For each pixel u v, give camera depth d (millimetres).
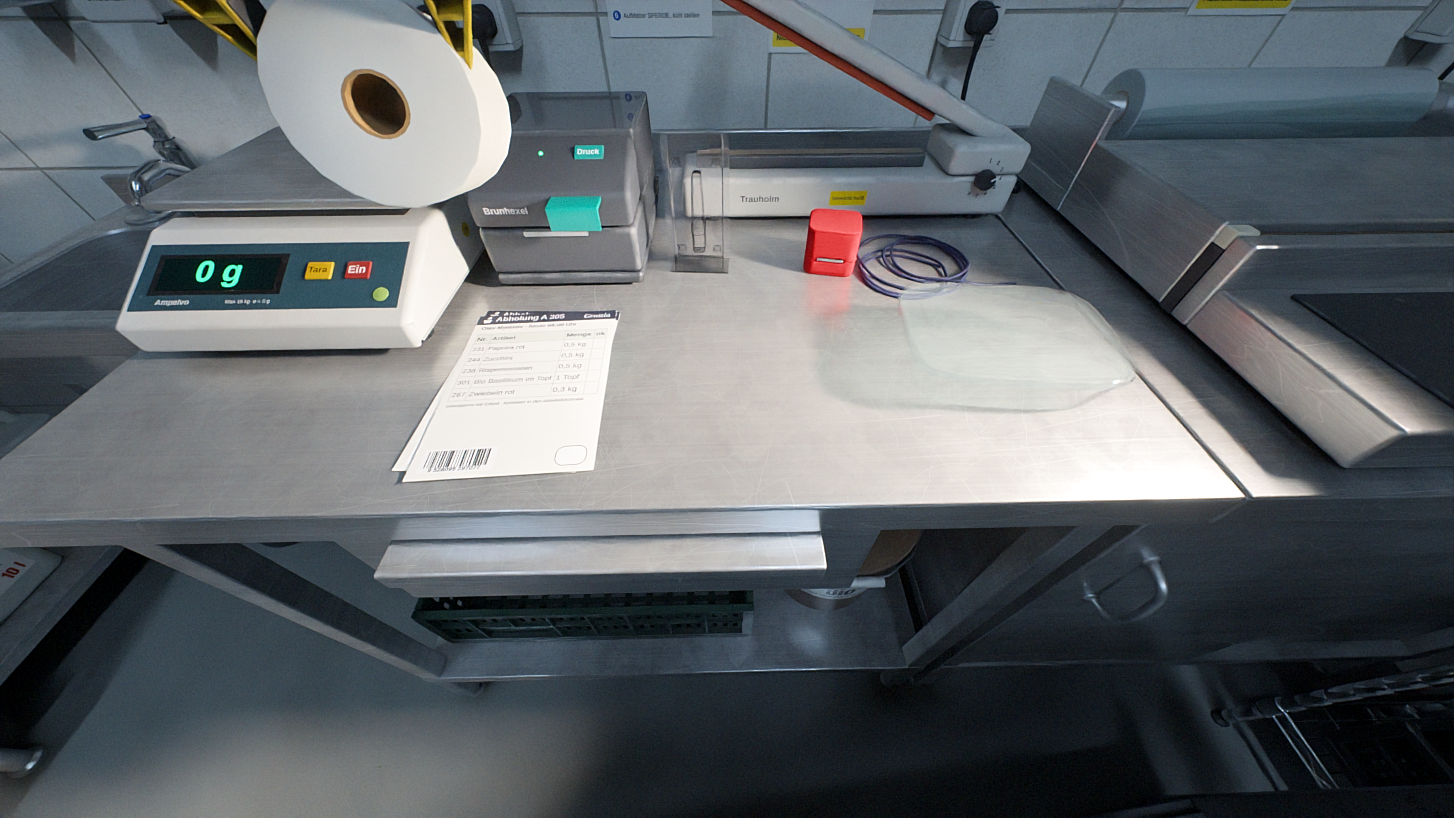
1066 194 623
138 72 687
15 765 920
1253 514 370
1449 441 325
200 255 440
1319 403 363
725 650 907
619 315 501
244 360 456
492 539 380
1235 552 516
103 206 833
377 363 452
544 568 363
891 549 752
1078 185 601
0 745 968
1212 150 546
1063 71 709
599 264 514
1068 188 618
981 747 961
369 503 347
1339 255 411
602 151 471
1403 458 340
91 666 1068
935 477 361
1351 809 595
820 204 624
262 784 924
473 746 964
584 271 527
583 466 365
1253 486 355
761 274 557
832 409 409
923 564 958
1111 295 525
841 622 941
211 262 438
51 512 343
